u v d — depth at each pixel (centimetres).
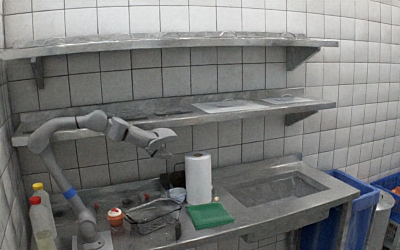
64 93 146.0
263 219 138.1
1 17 122.5
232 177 184.1
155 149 118.5
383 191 217.0
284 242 221.9
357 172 235.2
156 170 172.4
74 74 145.9
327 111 208.0
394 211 216.5
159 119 136.9
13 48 130.8
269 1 173.7
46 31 136.2
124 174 166.3
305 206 147.0
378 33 212.3
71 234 127.9
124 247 120.2
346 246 184.8
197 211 145.6
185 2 156.9
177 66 163.6
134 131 113.4
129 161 165.7
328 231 192.5
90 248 115.0
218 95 173.8
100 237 121.0
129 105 157.4
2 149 112.7
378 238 200.8
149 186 169.2
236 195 178.3
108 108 153.9
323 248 196.6
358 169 234.9
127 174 166.9
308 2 183.4
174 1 154.8
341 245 167.5
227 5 165.4
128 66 154.4
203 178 149.9
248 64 178.1
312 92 199.4
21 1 128.3
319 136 210.3
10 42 131.0
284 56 185.6
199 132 176.5
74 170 156.1
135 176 168.8
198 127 175.6
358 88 215.1
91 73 148.6
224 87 175.9
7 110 129.5
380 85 224.2
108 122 108.9
